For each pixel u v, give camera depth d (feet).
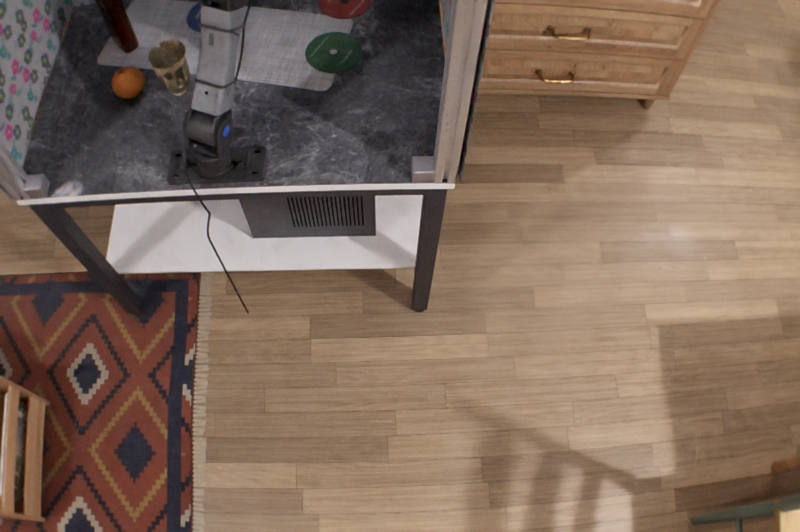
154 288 6.320
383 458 5.769
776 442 5.813
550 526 5.545
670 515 5.566
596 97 7.322
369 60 4.444
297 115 4.256
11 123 3.914
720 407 5.958
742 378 6.070
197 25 4.566
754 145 7.161
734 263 6.552
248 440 5.801
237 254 5.652
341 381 6.028
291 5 4.653
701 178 6.946
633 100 7.329
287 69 4.402
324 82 4.359
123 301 5.860
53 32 4.397
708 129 7.216
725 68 7.619
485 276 6.443
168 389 5.941
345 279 6.407
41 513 5.431
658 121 7.226
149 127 4.219
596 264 6.513
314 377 6.038
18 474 5.185
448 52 3.083
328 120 4.242
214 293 6.329
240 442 5.792
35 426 5.484
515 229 6.642
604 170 6.939
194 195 4.166
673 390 6.025
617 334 6.236
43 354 6.030
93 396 5.890
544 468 5.746
